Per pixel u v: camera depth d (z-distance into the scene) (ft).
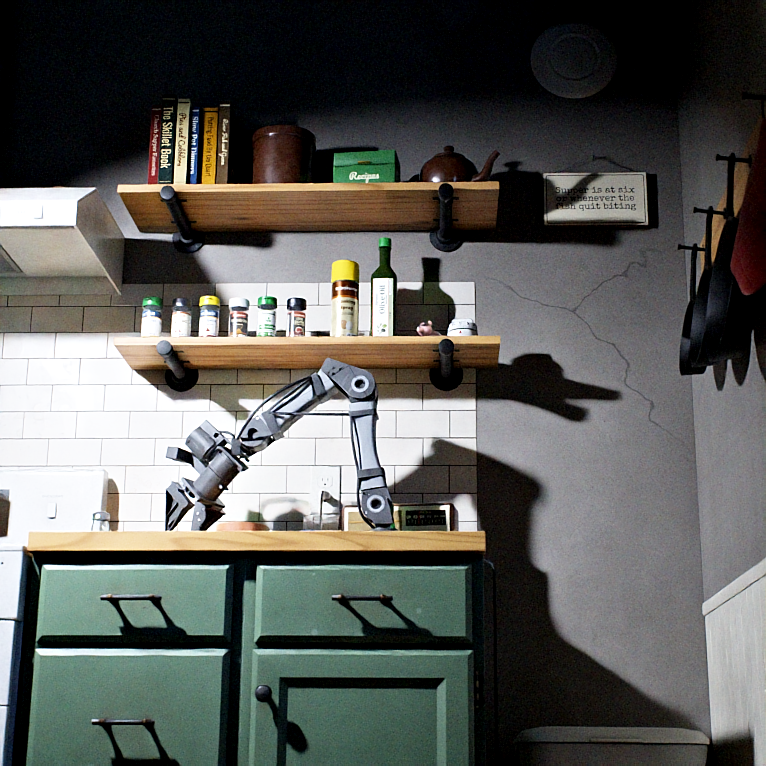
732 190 8.464
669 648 10.457
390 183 10.654
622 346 11.095
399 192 10.681
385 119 11.708
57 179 11.687
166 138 11.003
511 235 11.385
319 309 11.278
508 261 11.326
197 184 10.719
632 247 11.313
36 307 11.384
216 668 8.520
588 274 11.267
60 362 11.250
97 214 10.591
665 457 10.842
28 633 8.691
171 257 11.458
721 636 9.871
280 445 10.990
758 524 8.683
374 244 11.414
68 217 9.970
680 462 10.827
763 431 8.533
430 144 11.630
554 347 11.116
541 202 11.450
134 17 12.063
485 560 9.745
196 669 8.524
